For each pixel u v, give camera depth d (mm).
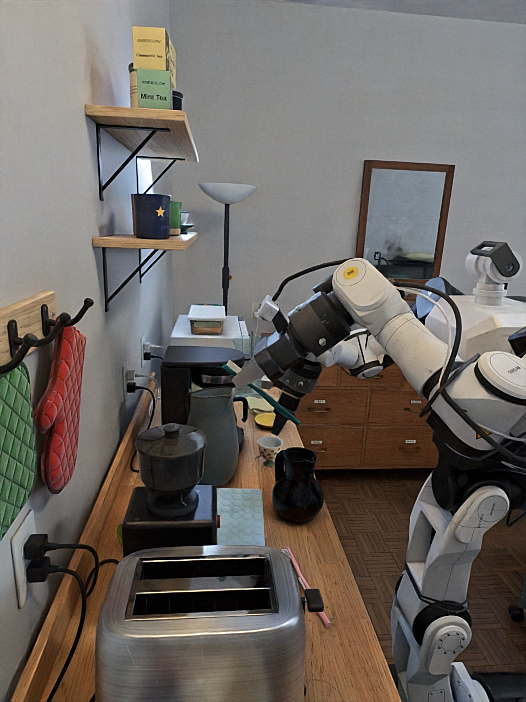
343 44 2549
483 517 981
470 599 1987
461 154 2770
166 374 1197
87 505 980
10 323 556
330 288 767
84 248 930
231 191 2217
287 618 547
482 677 1268
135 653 515
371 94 2632
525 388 524
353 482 2855
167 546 726
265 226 2775
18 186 616
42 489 719
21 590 633
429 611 1072
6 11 574
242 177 2687
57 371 671
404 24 2550
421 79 2635
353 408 2650
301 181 2724
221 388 1171
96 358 1037
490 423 556
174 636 518
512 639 1801
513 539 2389
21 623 647
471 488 987
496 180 2832
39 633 716
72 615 763
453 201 2842
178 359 1216
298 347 736
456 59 2624
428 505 1138
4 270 579
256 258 2822
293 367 1106
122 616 540
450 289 1109
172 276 2803
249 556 644
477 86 2674
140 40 912
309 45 2534
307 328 718
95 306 1021
